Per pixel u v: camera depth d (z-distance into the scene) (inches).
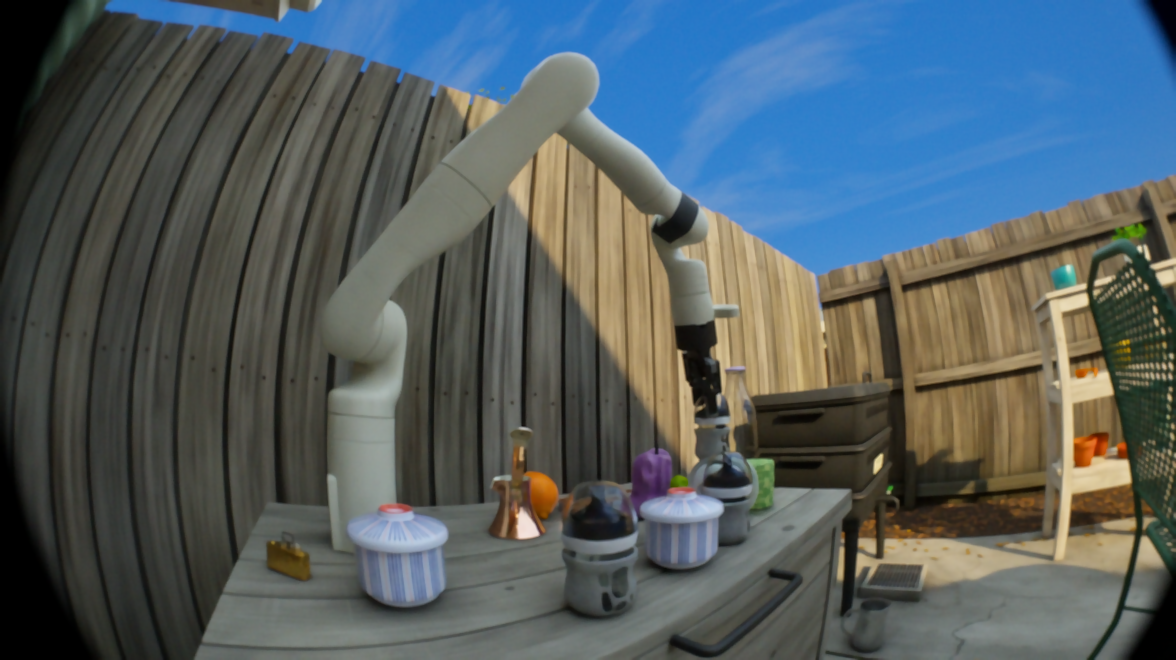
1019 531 32.33
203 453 15.74
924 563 35.31
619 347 43.74
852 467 36.99
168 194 15.52
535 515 20.42
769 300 71.86
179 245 16.33
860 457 36.69
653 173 22.49
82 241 9.65
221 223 19.15
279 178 22.75
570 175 43.88
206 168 17.96
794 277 84.23
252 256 20.88
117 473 9.84
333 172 26.25
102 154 10.24
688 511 14.62
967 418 59.06
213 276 18.48
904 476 68.43
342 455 14.08
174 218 15.99
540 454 34.67
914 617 26.00
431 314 30.64
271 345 21.22
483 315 34.49
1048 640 10.46
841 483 37.69
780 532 17.77
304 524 14.71
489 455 31.38
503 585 12.80
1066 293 26.71
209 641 3.74
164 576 10.12
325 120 25.74
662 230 25.01
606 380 41.63
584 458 37.70
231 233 19.76
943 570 33.23
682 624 10.33
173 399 14.82
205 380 17.04
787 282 80.11
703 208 62.20
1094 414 33.27
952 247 66.65
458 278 32.86
